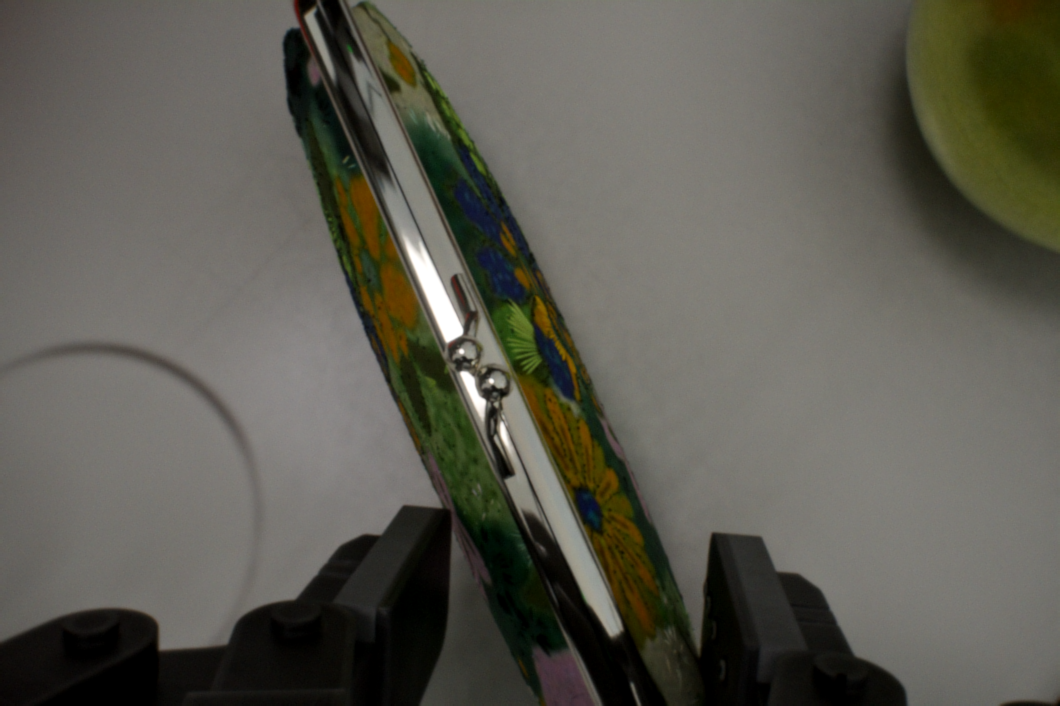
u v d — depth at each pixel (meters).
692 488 0.181
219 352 0.186
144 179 0.192
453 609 0.178
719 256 0.187
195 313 0.188
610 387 0.184
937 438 0.181
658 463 0.181
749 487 0.180
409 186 0.116
